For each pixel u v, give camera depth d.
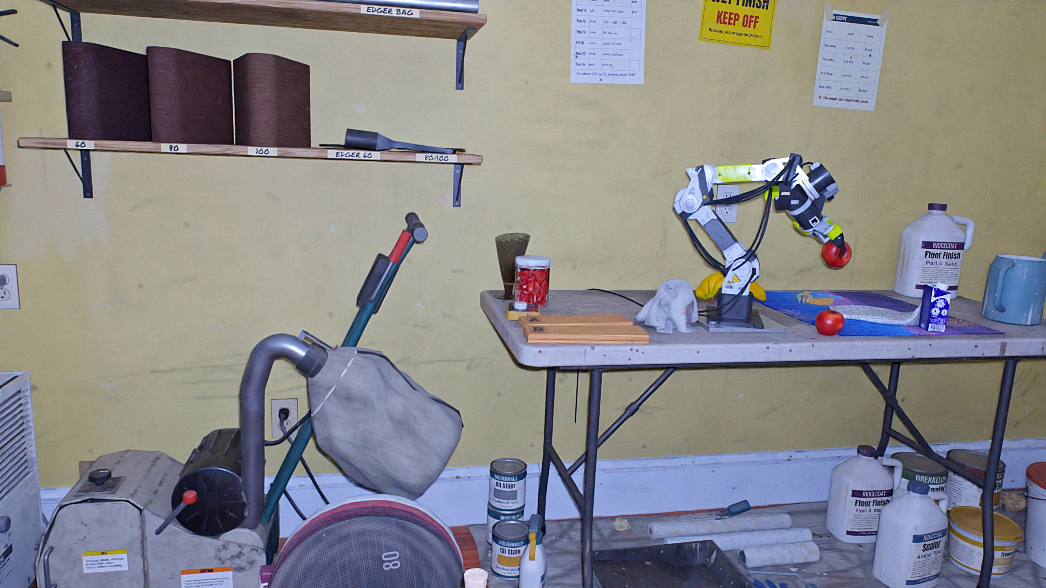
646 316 1.686
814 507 2.409
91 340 1.904
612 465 2.268
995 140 2.343
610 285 2.170
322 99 1.904
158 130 1.553
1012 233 2.427
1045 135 2.378
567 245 2.119
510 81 1.994
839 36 2.162
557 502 2.251
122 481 1.656
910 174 2.304
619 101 2.067
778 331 1.687
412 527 1.468
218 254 1.927
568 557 2.053
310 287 1.992
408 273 2.040
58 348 1.892
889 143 2.268
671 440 2.316
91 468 1.733
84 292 1.878
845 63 2.183
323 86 1.899
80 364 1.910
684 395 2.294
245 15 1.694
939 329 1.751
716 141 2.150
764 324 1.720
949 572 2.056
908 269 2.200
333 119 1.920
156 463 1.778
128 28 1.782
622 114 2.076
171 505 1.618
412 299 2.057
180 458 2.011
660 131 2.109
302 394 2.046
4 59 1.741
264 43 1.850
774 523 2.233
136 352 1.933
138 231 1.876
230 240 1.926
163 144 1.574
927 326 1.752
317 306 2.006
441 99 1.966
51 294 1.863
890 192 2.302
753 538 2.124
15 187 1.799
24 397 1.736
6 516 1.603
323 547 1.437
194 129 1.621
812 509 2.391
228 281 1.946
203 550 1.644
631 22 2.028
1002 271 1.843
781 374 2.351
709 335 1.639
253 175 1.906
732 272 1.716
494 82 1.986
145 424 1.974
